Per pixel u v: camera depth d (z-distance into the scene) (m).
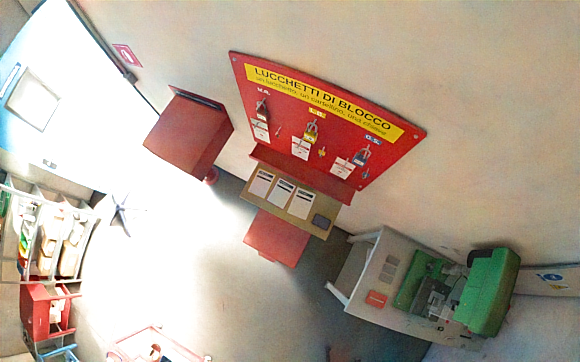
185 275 1.971
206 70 0.642
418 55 0.287
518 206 0.413
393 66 0.340
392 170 0.687
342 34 0.330
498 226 0.564
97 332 1.746
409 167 0.616
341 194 0.965
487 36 0.171
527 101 0.197
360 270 1.781
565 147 0.174
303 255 2.026
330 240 2.056
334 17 0.301
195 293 1.933
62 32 0.729
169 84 0.860
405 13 0.229
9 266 0.893
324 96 0.510
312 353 1.802
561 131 0.165
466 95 0.292
